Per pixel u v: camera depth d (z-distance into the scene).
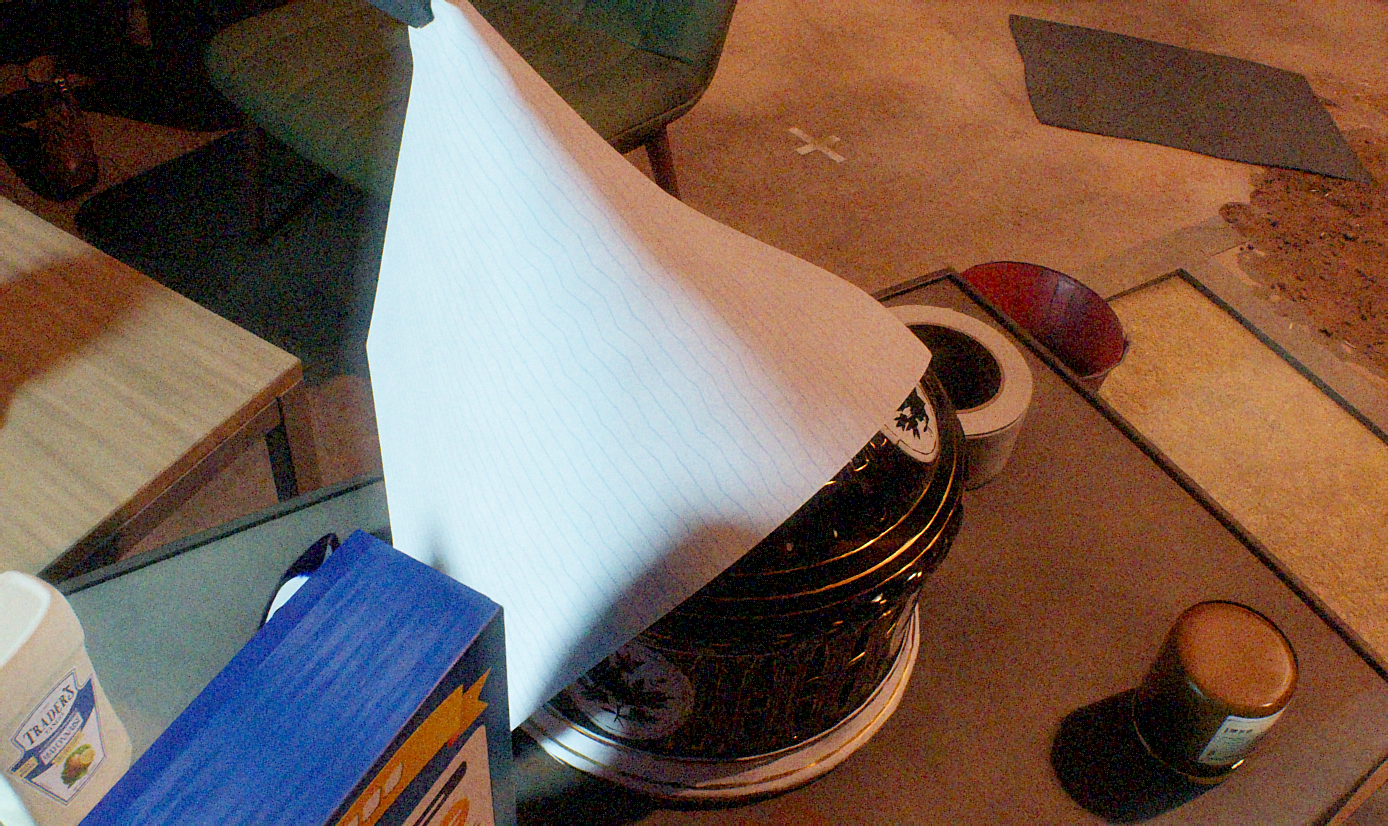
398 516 0.617
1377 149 2.955
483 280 0.485
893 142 2.682
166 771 0.317
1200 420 2.120
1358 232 2.619
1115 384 2.163
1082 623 0.653
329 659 0.350
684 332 0.464
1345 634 0.654
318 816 0.314
